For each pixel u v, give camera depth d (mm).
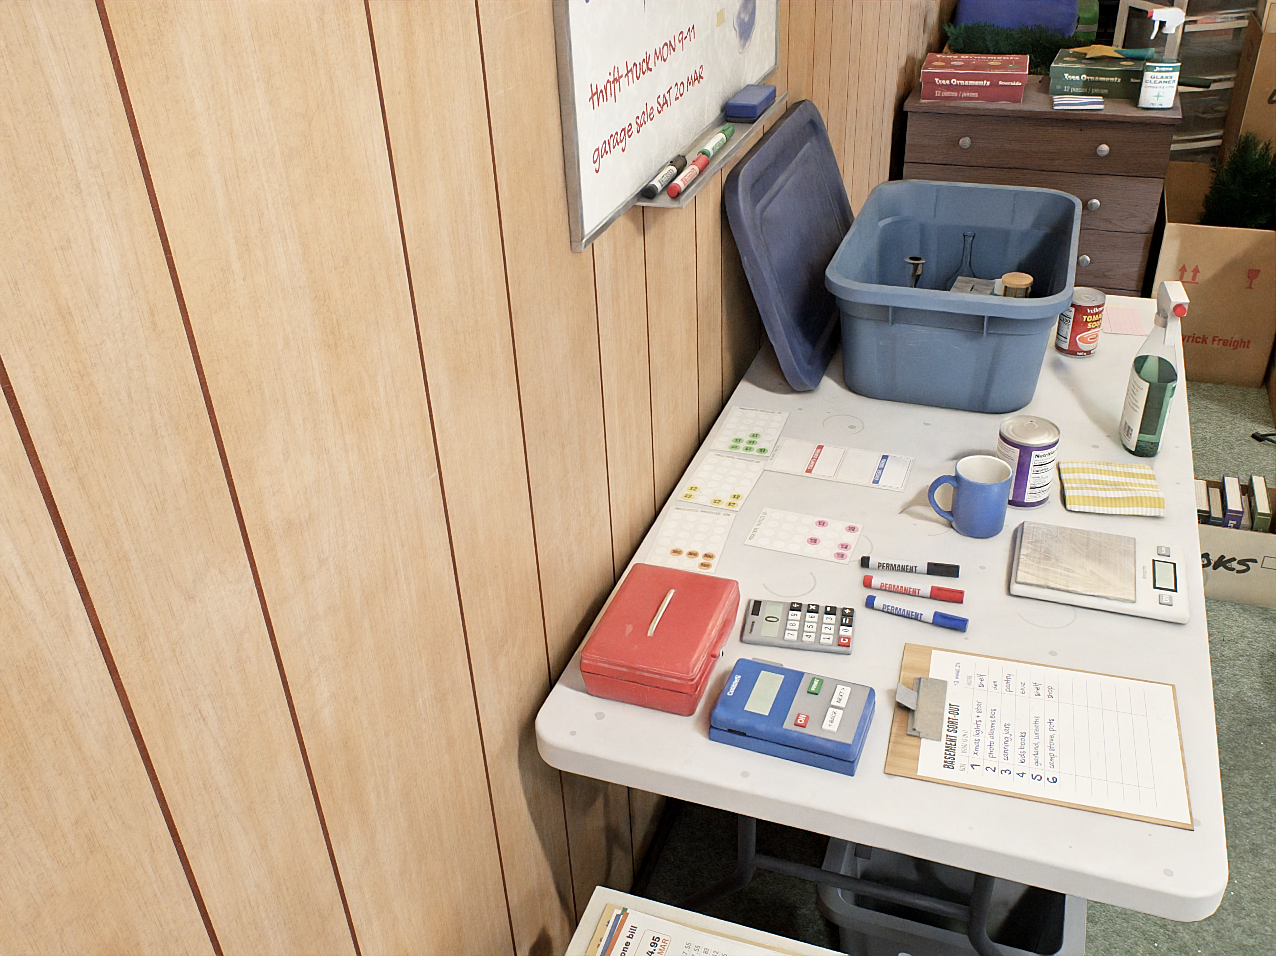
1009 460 1667
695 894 1703
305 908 982
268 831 913
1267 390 3491
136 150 682
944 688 1373
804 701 1309
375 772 1063
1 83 587
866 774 1268
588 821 1692
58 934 713
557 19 1181
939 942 1620
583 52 1242
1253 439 3263
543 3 1156
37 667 666
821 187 2281
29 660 659
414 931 1191
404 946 1174
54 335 642
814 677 1338
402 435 1019
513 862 1429
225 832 859
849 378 2015
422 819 1170
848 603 1525
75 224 644
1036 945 1835
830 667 1420
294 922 969
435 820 1200
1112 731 1304
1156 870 1145
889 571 1582
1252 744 2274
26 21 595
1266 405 3426
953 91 3454
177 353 736
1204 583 2649
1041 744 1292
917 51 3843
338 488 935
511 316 1194
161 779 782
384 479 1001
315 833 980
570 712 1369
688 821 2163
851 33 2708
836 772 1271
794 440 1891
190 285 738
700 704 1373
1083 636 1451
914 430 1909
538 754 1456
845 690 1317
